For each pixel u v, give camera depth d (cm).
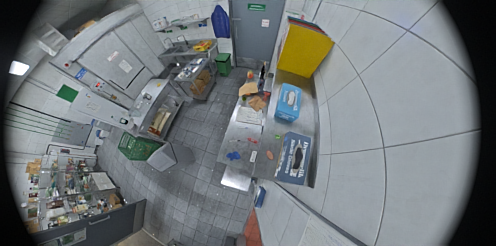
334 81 34.0
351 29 18.1
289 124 46.2
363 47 15.5
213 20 127.6
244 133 102.6
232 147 97.5
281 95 44.1
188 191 150.7
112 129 197.6
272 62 206.2
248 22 134.2
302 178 31.4
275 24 125.5
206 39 175.9
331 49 34.4
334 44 31.3
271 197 71.7
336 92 32.6
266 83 116.6
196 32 159.4
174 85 245.7
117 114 140.4
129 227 76.7
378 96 13.4
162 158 99.2
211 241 113.4
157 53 189.2
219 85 236.6
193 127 196.7
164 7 91.6
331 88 36.2
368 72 15.8
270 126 46.0
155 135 164.8
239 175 156.5
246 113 110.3
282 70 61.0
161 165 101.8
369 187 11.5
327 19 32.3
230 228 126.1
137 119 111.7
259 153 41.6
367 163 14.4
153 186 148.5
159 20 109.3
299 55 45.8
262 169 39.2
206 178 161.1
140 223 104.2
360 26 13.5
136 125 107.7
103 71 79.2
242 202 145.7
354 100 22.5
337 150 27.3
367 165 14.3
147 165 164.4
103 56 67.3
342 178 21.0
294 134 37.8
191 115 207.0
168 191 147.8
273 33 144.8
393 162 7.8
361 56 17.4
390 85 9.5
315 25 41.2
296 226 29.3
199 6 100.9
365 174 14.0
